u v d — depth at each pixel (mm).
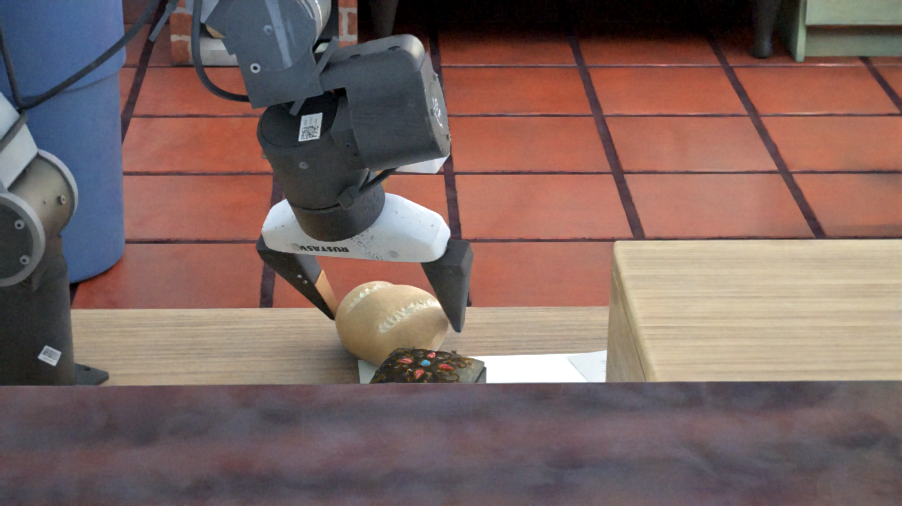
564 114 4449
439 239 1211
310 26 1117
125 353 1315
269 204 3924
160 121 4364
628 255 1027
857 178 4095
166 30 4995
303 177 1160
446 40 4946
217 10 1127
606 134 4333
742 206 3944
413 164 1245
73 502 670
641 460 701
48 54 3325
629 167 4138
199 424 722
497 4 5249
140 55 4802
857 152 4238
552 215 3887
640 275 1003
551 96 4556
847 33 4841
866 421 730
